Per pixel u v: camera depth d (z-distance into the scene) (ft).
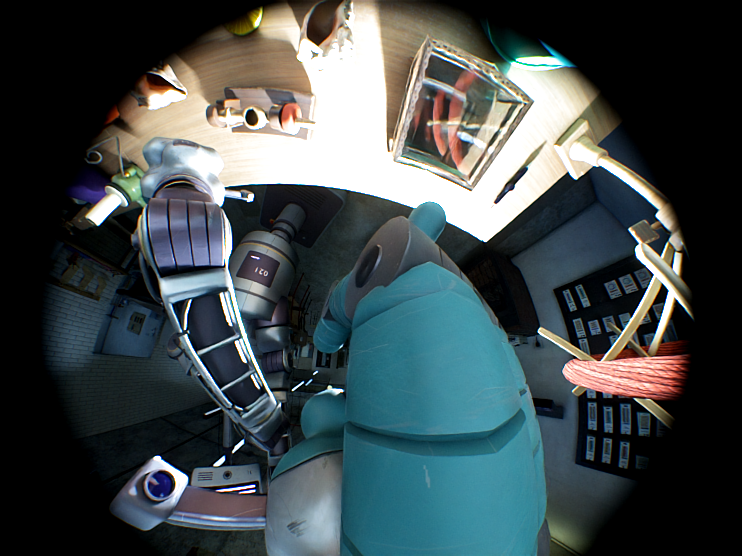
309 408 0.236
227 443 1.084
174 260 0.196
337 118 0.380
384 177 0.732
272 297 1.662
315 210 2.554
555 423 1.599
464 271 4.191
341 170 0.695
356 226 3.874
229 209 2.780
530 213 2.059
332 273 6.527
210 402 8.172
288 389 1.660
